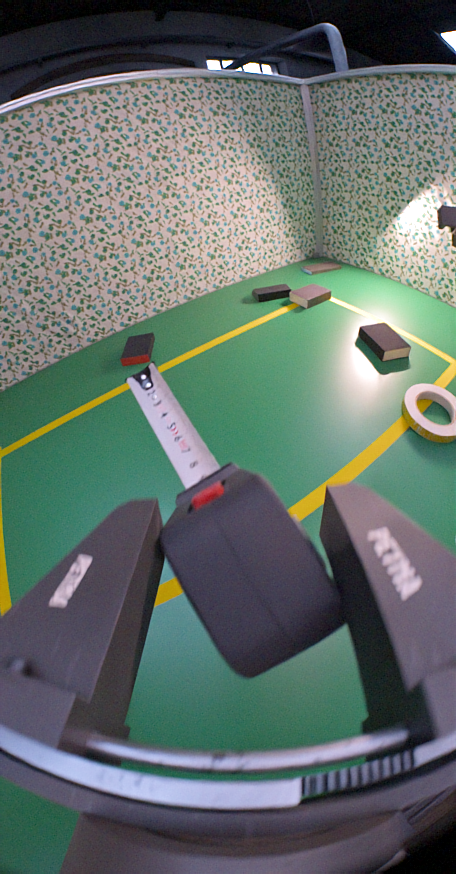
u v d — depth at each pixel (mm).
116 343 756
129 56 1645
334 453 377
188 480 165
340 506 79
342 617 67
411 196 488
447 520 251
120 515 96
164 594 300
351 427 398
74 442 522
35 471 491
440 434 318
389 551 57
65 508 420
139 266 717
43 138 425
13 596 323
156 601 295
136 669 60
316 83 457
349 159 581
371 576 52
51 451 519
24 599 63
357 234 736
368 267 770
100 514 400
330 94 457
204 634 256
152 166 565
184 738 170
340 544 74
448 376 403
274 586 75
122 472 447
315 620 67
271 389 499
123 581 68
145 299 782
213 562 83
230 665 68
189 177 615
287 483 366
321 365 512
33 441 552
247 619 72
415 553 53
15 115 362
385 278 721
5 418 640
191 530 90
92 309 732
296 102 537
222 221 728
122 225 632
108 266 682
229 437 447
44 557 363
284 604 71
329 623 67
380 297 645
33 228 546
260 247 829
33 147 430
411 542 57
